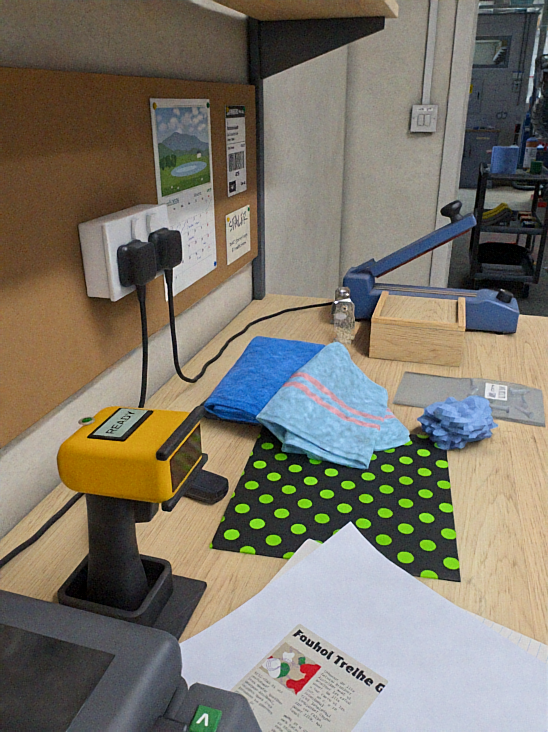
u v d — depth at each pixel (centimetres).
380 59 202.3
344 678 44.4
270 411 73.9
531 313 397.0
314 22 106.4
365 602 51.2
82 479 41.4
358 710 42.0
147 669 30.1
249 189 115.8
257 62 110.9
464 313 99.5
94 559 47.0
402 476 68.4
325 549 56.0
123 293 67.0
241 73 109.3
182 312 96.2
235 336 108.9
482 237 620.7
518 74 938.0
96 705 28.1
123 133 70.1
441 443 74.0
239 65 107.8
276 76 129.7
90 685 29.1
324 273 206.9
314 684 43.9
